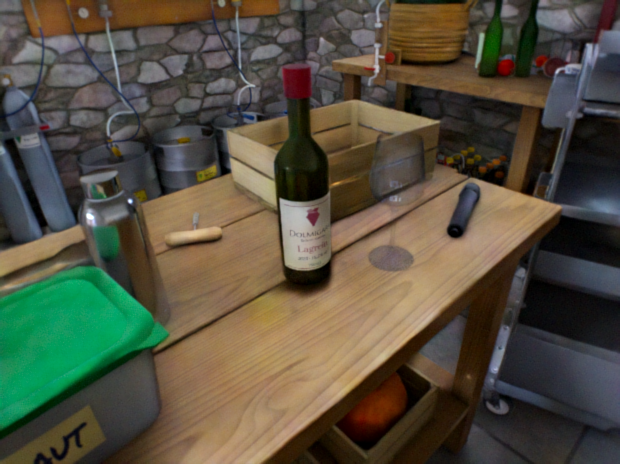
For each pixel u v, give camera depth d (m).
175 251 0.705
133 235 0.469
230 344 0.521
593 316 1.138
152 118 2.578
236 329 0.543
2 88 2.005
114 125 2.438
